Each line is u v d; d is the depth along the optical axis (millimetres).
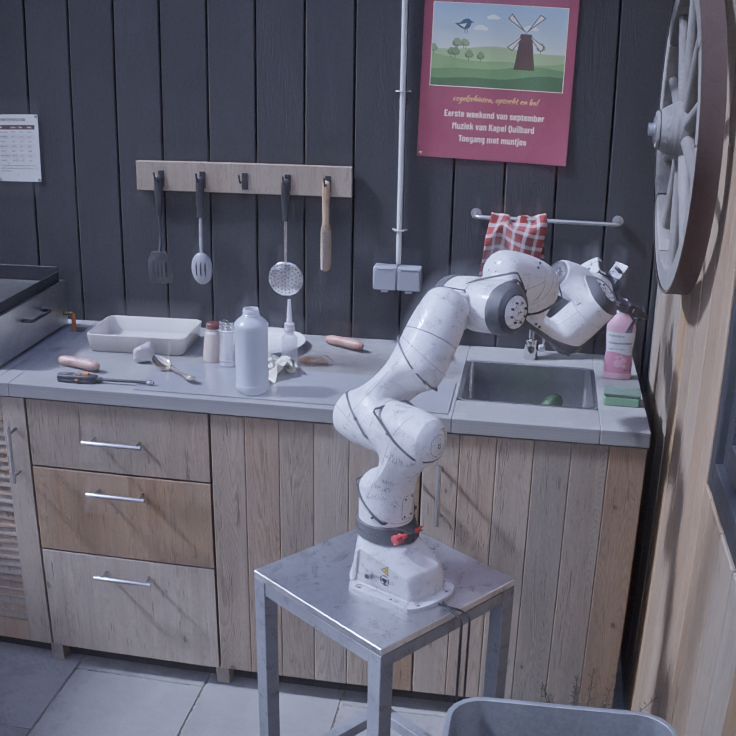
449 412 2548
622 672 3000
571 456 2497
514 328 2044
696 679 1827
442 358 1992
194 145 3023
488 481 2557
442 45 2800
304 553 2202
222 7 2874
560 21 2723
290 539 2712
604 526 2541
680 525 2195
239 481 2682
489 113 2838
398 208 2958
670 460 2421
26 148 3115
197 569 2796
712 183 1878
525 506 2561
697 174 1875
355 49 2869
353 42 2844
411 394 2043
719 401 1885
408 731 2442
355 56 2877
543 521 2566
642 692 2525
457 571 2138
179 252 3141
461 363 2907
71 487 2783
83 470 2767
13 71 3044
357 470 2611
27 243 3222
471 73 2812
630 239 2886
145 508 2762
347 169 2946
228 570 2779
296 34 2864
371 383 2009
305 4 2850
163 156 3062
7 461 2798
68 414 2710
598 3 2693
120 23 2940
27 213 3188
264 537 2724
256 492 2684
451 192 2935
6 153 3132
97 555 2845
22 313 2897
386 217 2991
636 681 2662
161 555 2802
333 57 2867
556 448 2497
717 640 1679
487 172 2898
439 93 2845
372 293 3074
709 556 1828
